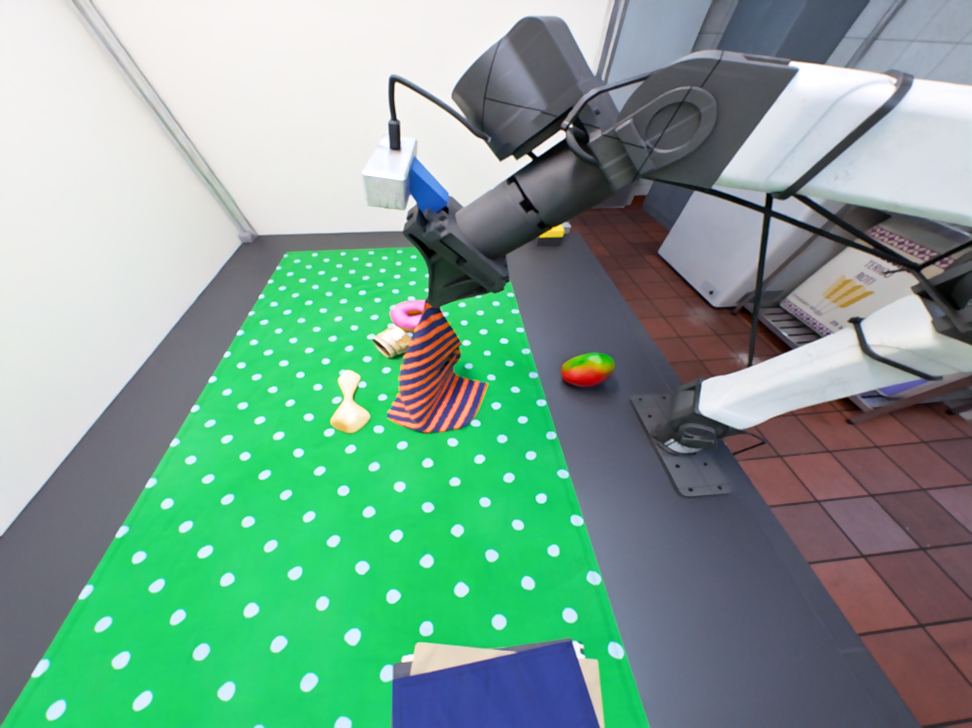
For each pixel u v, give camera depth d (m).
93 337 0.527
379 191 0.201
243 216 0.898
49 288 0.476
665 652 0.334
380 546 0.399
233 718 0.300
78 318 0.509
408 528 0.413
